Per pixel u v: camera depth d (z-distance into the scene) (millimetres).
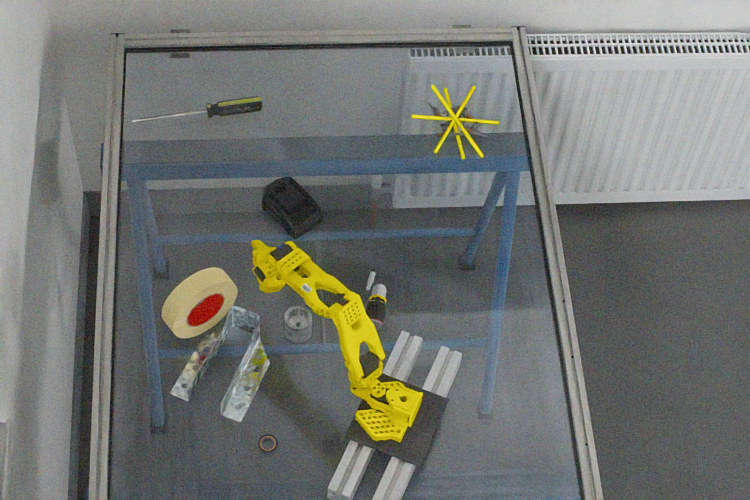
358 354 2284
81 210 3458
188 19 3024
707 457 3304
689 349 3466
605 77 3138
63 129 3172
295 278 2295
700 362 3447
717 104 3238
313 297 2271
